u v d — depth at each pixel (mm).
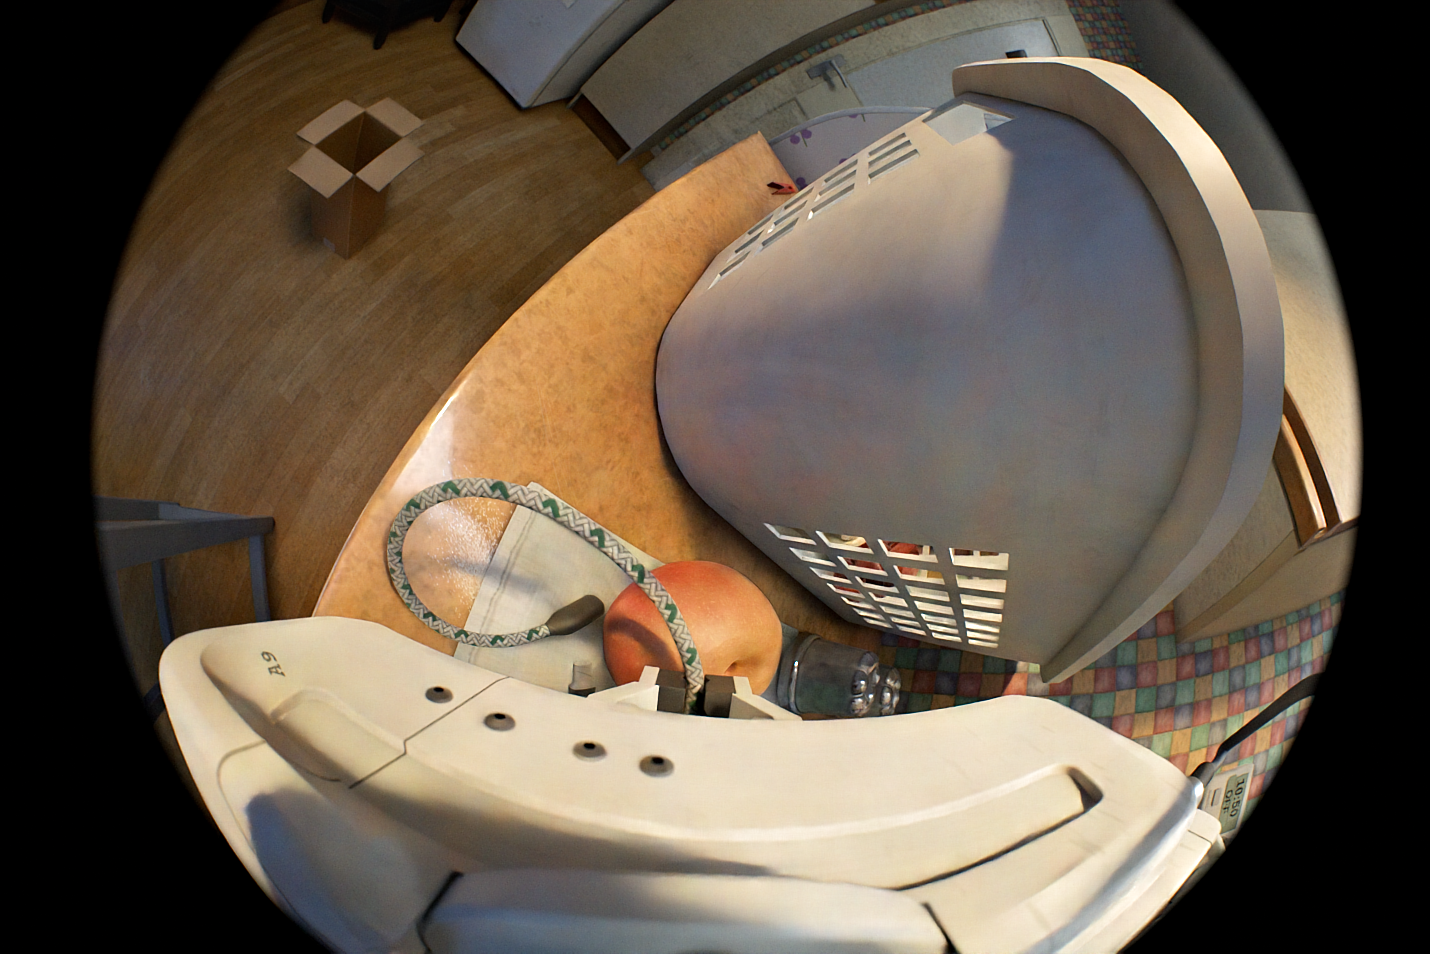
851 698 250
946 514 129
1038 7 329
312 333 524
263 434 422
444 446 128
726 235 306
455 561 125
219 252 240
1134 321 51
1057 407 75
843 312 118
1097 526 88
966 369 91
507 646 128
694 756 55
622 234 213
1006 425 89
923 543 157
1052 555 115
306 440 519
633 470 204
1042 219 64
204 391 273
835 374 126
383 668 50
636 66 938
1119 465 68
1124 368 57
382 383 686
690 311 210
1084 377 67
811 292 129
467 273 874
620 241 212
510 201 974
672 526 221
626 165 1399
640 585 109
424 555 115
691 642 111
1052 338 70
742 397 163
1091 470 76
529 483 157
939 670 425
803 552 330
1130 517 76
